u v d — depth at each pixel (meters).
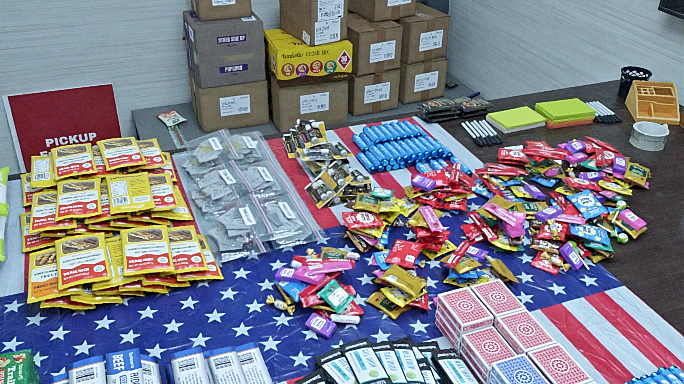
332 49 2.859
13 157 3.115
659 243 1.554
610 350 1.257
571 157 1.848
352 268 1.450
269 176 1.668
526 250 1.519
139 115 3.143
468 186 1.638
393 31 3.048
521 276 1.439
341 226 1.586
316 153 1.762
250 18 2.878
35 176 1.643
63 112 3.069
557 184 1.773
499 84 3.266
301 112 2.997
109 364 1.080
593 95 2.283
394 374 1.143
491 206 1.514
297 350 1.240
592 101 2.223
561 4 2.748
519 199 1.688
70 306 1.297
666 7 2.170
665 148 1.960
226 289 1.383
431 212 1.483
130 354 1.102
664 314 1.346
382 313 1.330
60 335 1.263
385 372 1.141
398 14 3.136
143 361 1.110
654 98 2.133
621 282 1.430
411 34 3.135
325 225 1.588
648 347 1.266
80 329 1.277
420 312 1.335
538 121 2.057
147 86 3.180
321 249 1.450
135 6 2.976
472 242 1.452
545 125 2.077
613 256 1.508
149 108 3.211
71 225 1.479
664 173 1.834
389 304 1.335
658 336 1.291
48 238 1.498
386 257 1.386
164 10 3.031
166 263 1.347
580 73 2.715
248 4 2.863
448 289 1.397
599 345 1.268
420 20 3.137
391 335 1.278
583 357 1.240
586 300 1.376
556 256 1.470
